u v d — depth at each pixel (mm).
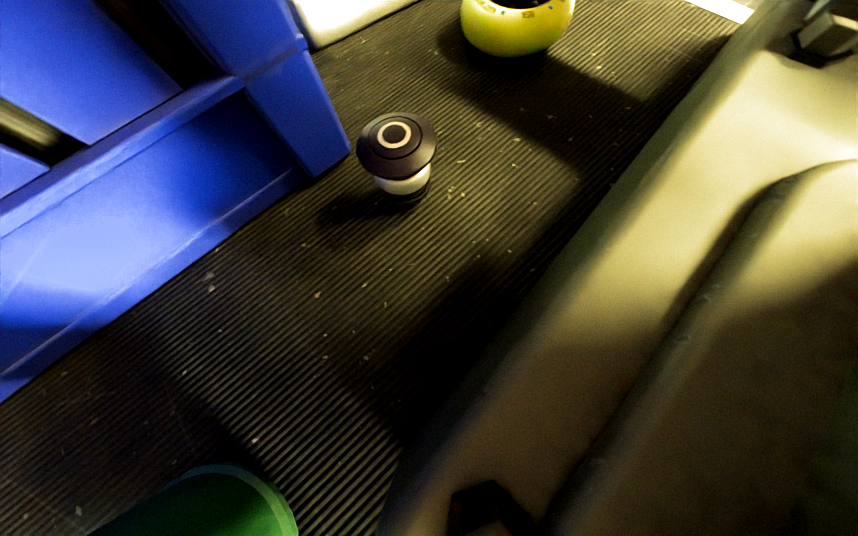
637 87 149
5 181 71
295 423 104
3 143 75
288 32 84
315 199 139
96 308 113
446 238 126
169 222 109
